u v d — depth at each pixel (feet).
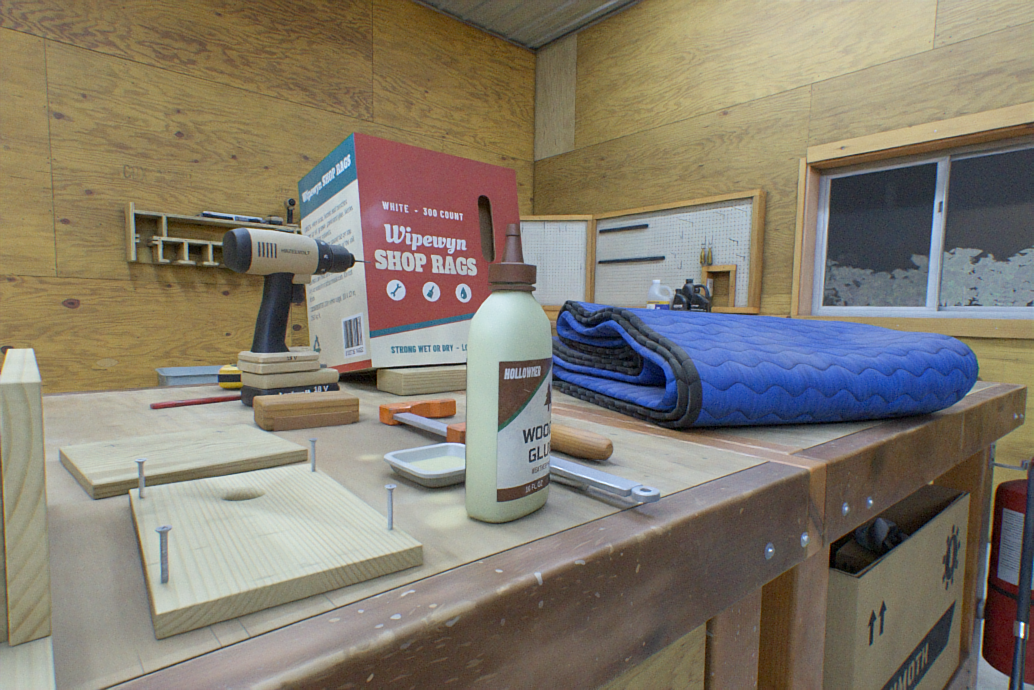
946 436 2.761
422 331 3.320
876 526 3.876
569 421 2.420
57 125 9.823
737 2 12.007
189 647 0.780
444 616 0.874
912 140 9.712
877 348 2.652
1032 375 8.724
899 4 9.848
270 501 1.247
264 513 1.175
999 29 8.883
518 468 1.240
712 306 12.671
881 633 2.803
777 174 11.494
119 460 1.554
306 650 0.773
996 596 3.989
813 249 11.399
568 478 1.513
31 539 0.713
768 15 11.528
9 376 0.739
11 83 9.421
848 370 2.409
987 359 9.115
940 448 2.705
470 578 0.985
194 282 11.319
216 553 0.983
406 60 13.970
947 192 9.873
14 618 0.708
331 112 12.857
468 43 15.105
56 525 1.198
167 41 10.762
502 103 15.979
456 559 1.063
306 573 0.914
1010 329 8.845
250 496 1.341
